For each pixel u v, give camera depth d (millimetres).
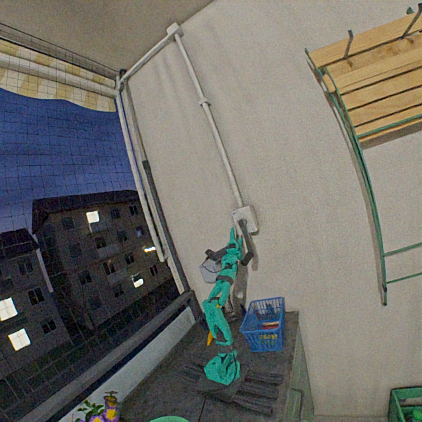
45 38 509
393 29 316
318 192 606
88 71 770
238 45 638
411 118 358
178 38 718
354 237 562
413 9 302
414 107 390
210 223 831
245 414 323
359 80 411
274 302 740
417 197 434
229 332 492
